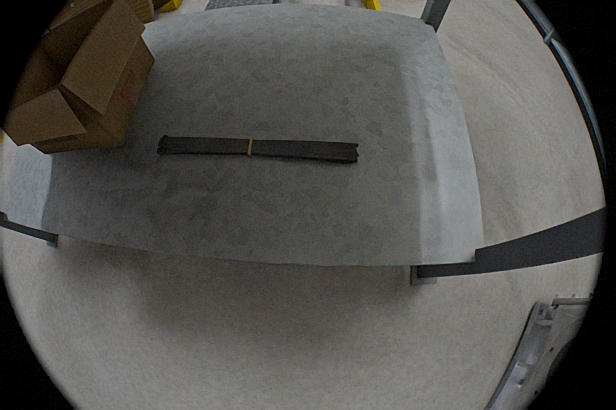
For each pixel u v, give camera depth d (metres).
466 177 0.401
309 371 0.549
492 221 0.637
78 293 0.586
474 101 0.744
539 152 0.699
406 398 0.518
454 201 0.390
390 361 0.551
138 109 0.443
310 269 0.615
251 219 0.386
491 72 0.789
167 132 0.427
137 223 0.385
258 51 0.472
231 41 0.483
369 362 0.552
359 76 0.453
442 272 0.475
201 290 0.601
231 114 0.432
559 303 0.462
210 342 0.567
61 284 0.590
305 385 0.539
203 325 0.579
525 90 0.776
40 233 0.554
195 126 0.428
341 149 0.401
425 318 0.577
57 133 0.312
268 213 0.388
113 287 0.597
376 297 0.595
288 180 0.401
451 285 0.596
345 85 0.446
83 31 0.335
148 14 0.637
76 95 0.265
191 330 0.574
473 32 0.856
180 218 0.387
